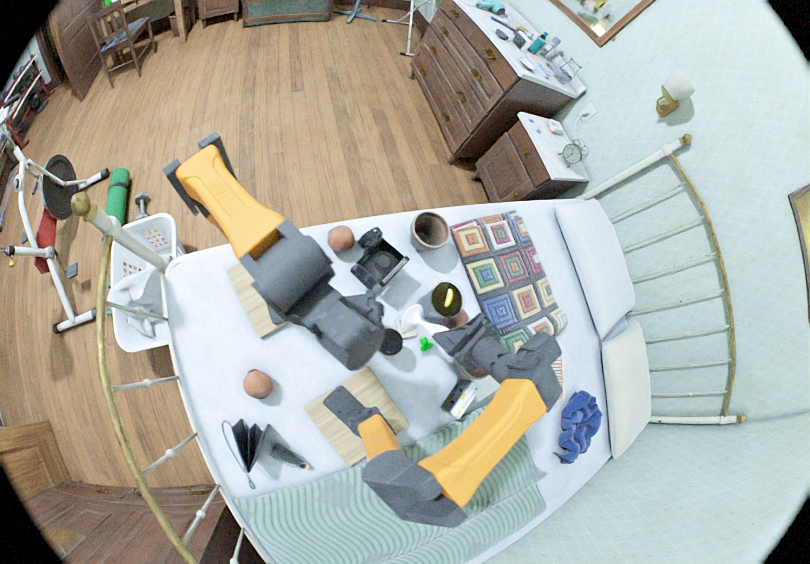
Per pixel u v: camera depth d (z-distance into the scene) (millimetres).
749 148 424
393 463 292
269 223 254
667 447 824
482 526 658
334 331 263
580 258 1020
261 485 522
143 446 760
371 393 677
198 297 587
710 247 756
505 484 721
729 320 684
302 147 1453
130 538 232
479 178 1863
